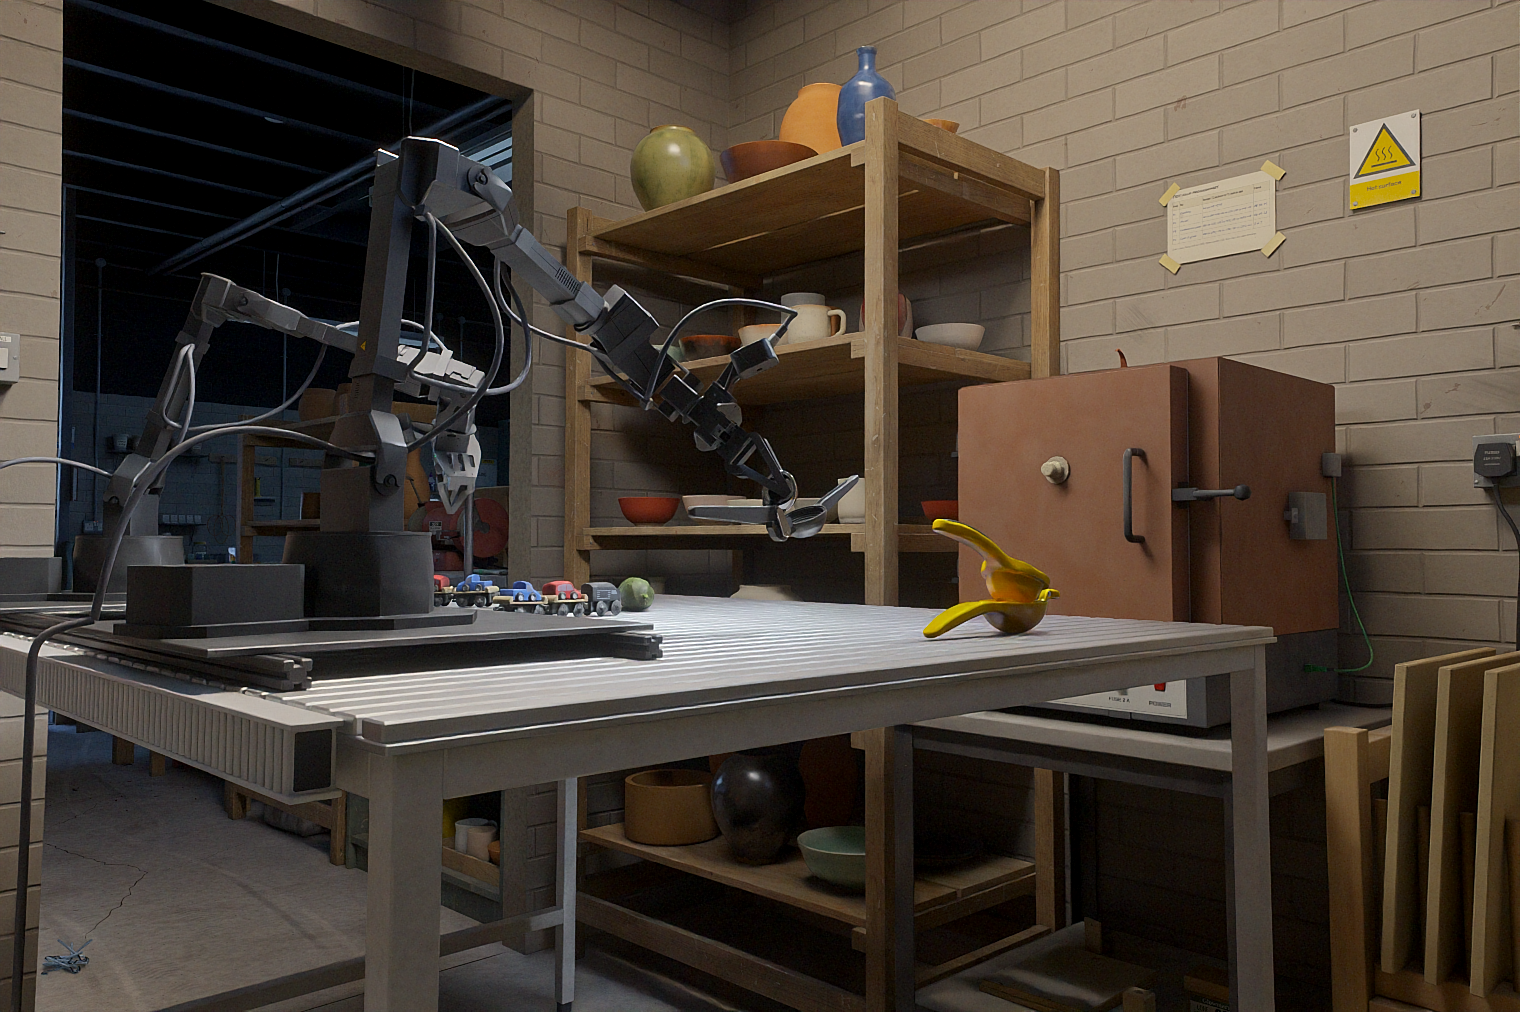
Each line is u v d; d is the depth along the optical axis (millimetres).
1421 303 2014
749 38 3256
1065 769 1783
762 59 3215
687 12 3212
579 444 2777
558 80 2904
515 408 2876
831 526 2194
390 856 641
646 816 2614
